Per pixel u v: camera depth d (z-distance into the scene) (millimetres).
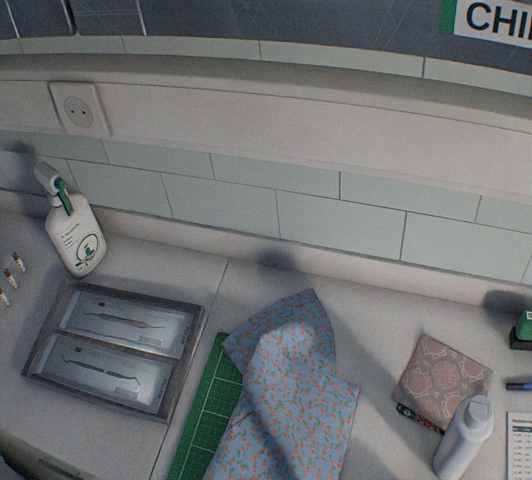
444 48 203
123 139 713
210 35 237
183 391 748
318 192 724
